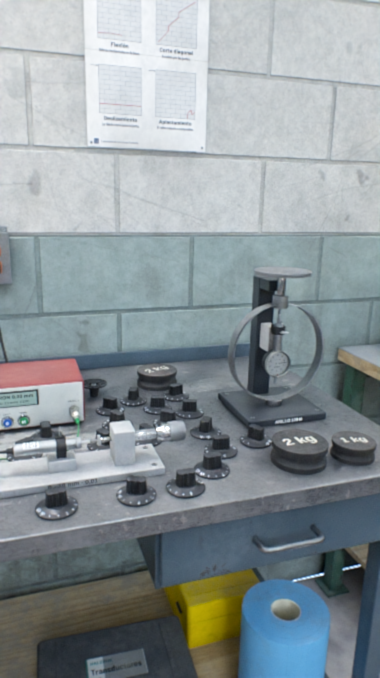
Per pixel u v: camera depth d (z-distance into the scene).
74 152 1.252
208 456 0.872
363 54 1.413
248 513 0.814
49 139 1.225
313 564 1.850
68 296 1.334
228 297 1.476
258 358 1.164
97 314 1.373
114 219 1.320
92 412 1.114
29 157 1.222
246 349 1.524
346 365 1.614
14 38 1.150
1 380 1.014
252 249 1.460
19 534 0.710
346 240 1.548
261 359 1.167
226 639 1.346
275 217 1.457
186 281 1.424
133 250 1.356
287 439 0.919
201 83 1.296
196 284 1.435
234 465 0.905
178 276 1.413
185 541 0.827
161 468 0.866
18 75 1.171
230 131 1.354
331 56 1.387
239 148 1.374
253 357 1.170
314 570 1.859
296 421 1.082
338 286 1.581
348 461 0.914
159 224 1.359
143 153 1.303
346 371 1.616
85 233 1.310
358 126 1.464
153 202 1.340
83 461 0.879
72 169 1.258
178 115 1.299
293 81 1.375
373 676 1.078
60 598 1.471
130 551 1.594
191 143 1.327
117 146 1.273
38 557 1.501
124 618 1.406
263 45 1.324
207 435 1.004
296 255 1.509
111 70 1.224
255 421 1.050
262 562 0.889
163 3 1.222
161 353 1.443
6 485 0.802
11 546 0.703
